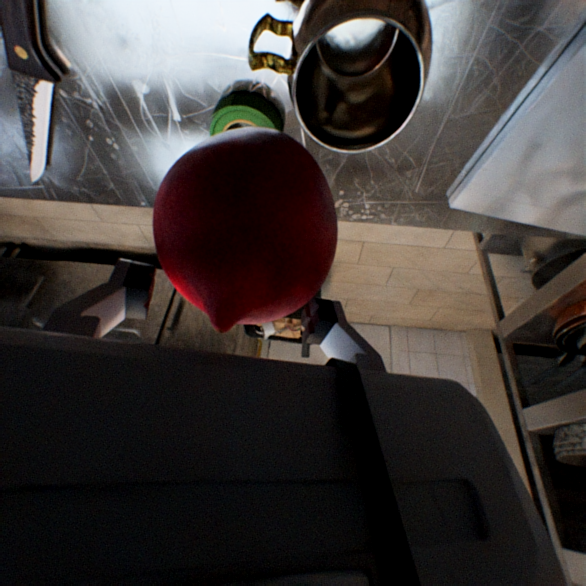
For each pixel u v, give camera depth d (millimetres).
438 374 2258
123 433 74
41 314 1697
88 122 329
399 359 2307
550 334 1135
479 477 102
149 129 328
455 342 2383
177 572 61
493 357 2233
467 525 91
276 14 236
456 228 395
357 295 2159
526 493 104
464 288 1950
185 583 60
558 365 1100
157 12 244
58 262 1940
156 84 289
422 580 75
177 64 273
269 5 232
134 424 76
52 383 76
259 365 102
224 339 1631
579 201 326
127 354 88
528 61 243
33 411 71
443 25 231
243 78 276
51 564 58
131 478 69
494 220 377
